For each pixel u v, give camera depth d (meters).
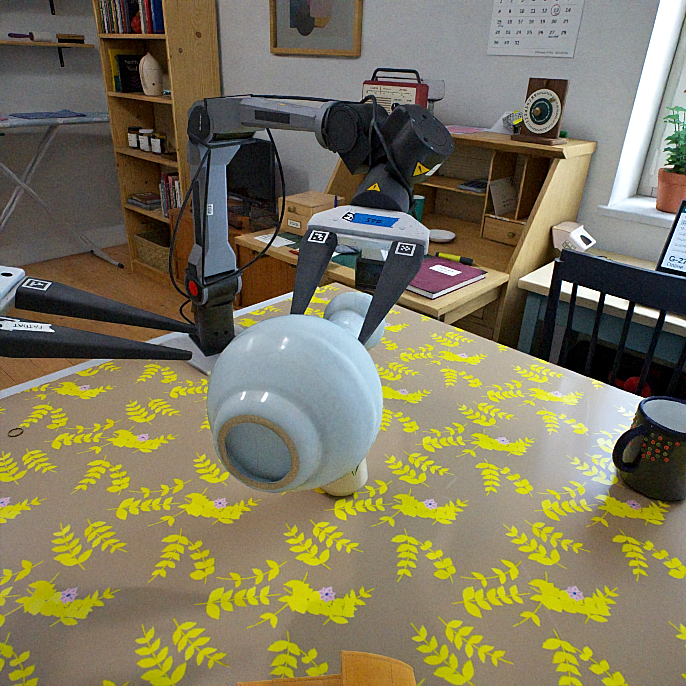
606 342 1.928
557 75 1.761
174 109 2.693
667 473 0.700
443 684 0.501
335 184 2.059
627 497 0.728
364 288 0.662
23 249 3.569
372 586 0.591
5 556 0.609
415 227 0.574
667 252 1.527
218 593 0.577
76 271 3.532
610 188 1.762
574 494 0.730
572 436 0.844
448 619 0.560
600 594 0.593
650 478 0.714
